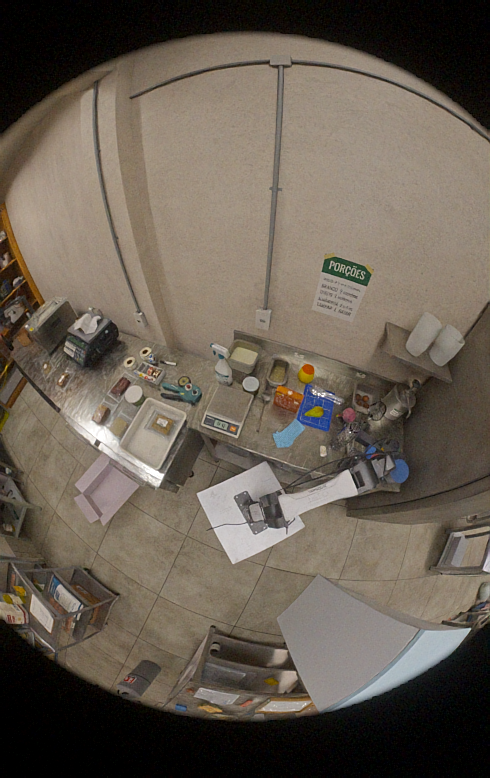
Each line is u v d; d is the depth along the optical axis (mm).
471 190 201
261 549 696
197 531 1351
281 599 1000
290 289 929
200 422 1009
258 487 863
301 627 614
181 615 864
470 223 306
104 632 514
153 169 587
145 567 1107
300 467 887
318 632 486
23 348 1551
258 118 344
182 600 962
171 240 906
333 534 1323
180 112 331
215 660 389
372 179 415
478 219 266
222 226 780
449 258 470
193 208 736
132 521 1337
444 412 695
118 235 838
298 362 1239
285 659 498
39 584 500
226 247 862
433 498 555
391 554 1122
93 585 793
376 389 1057
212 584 1083
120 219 753
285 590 1052
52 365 1403
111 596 775
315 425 1004
